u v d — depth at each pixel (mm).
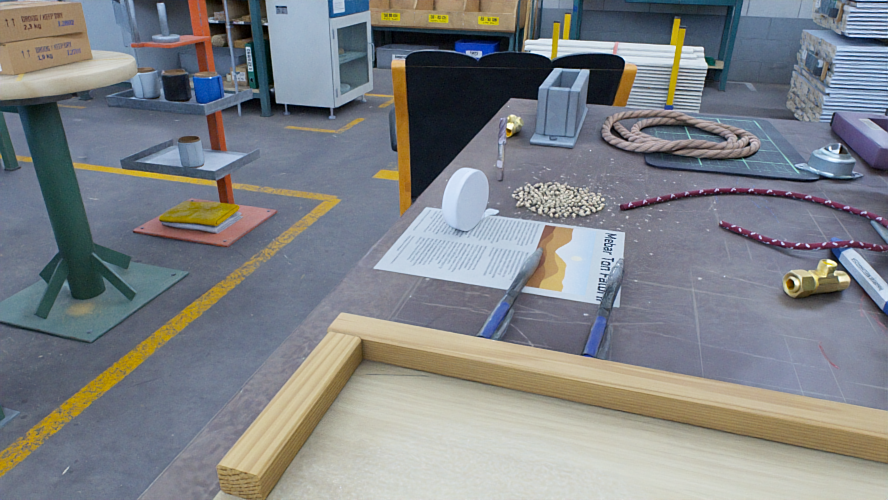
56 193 1929
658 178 642
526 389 308
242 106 4750
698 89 4040
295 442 266
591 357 344
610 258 472
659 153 712
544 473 262
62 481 1397
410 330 331
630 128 824
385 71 6176
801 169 663
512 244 492
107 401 1647
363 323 337
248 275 2293
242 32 6795
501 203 574
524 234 510
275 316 2040
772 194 598
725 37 5711
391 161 3545
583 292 424
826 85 3794
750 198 593
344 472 261
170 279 2235
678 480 259
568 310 404
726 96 5280
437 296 418
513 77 1436
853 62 3620
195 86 2343
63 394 1670
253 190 3098
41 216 2776
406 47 6524
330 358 308
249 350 1866
